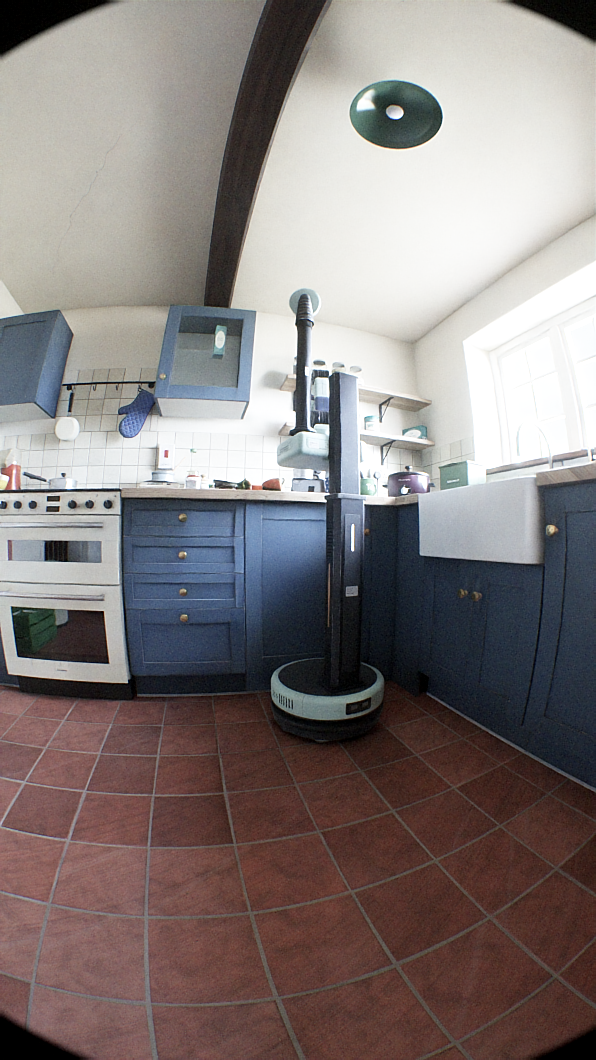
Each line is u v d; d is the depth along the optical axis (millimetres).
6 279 1075
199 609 1333
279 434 1995
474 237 1138
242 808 703
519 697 853
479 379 1842
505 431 1840
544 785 657
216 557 1363
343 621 1083
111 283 1447
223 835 593
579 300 1124
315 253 1412
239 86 374
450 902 363
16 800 494
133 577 1252
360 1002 161
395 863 503
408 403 2157
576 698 665
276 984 203
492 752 889
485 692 998
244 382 1659
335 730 1009
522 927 244
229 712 1258
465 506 1087
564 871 341
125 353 1724
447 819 624
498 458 1870
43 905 236
